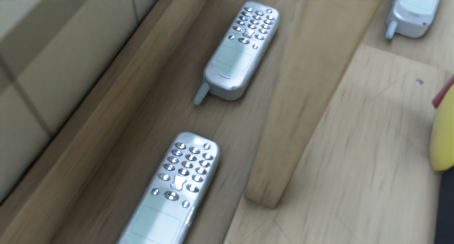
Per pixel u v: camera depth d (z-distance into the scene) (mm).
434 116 392
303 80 196
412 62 452
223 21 488
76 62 311
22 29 246
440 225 310
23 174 302
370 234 347
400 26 488
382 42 489
